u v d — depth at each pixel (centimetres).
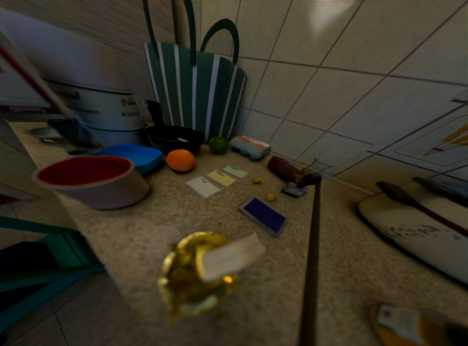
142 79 40.8
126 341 47.5
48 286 43.5
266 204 22.3
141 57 37.1
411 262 19.9
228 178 28.2
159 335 9.0
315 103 32.3
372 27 21.6
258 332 10.1
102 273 61.4
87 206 15.7
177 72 30.0
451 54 19.4
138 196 16.8
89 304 52.7
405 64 22.0
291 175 30.0
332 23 23.6
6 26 12.2
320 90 30.3
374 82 25.1
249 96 40.6
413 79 22.5
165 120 45.9
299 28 26.2
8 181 69.2
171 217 17.0
